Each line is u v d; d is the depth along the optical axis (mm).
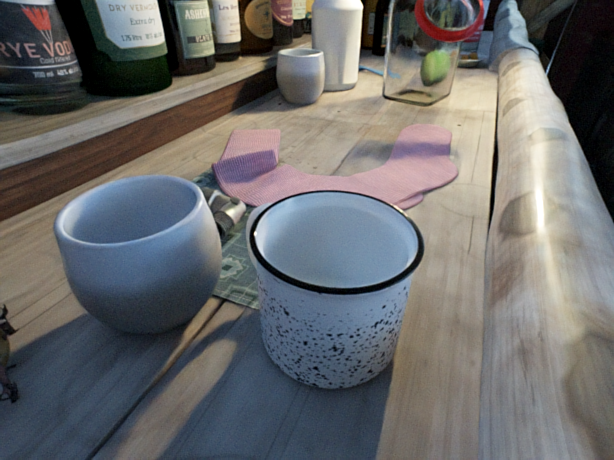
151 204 265
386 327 194
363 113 636
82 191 405
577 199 280
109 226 257
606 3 3137
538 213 268
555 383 157
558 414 147
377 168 449
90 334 247
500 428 160
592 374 156
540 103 495
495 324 210
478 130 564
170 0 516
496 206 332
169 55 548
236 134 542
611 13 3153
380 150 503
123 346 239
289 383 217
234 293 275
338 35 695
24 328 253
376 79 835
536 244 238
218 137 539
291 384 216
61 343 242
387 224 228
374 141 530
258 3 682
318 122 598
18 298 275
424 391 214
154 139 493
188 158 477
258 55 715
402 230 217
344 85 743
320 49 717
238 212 338
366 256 253
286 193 392
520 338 185
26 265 305
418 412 204
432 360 230
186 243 210
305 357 198
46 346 241
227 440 192
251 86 677
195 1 533
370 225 239
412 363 228
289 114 635
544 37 3346
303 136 546
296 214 236
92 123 405
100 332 248
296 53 689
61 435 198
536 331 182
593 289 200
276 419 200
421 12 546
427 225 352
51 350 238
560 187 295
